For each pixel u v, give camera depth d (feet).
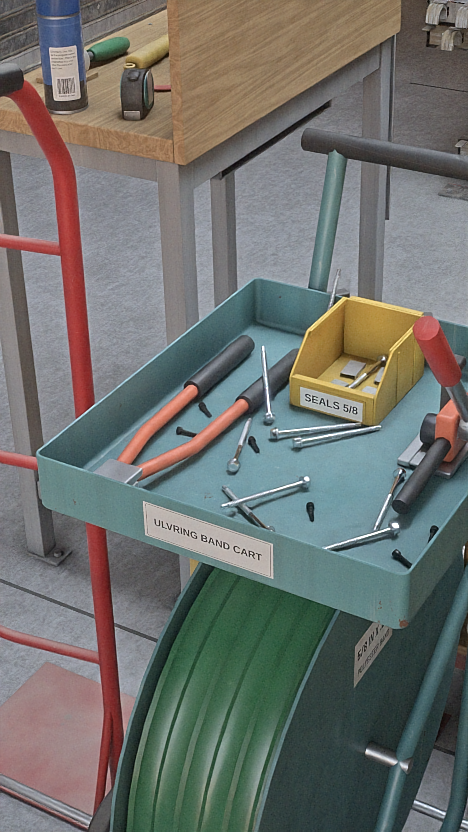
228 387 5.053
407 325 5.018
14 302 7.522
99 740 7.104
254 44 6.713
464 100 15.591
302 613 4.595
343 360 5.179
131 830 4.693
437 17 11.747
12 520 8.828
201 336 5.114
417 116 15.165
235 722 4.482
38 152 6.903
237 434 4.775
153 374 4.870
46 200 13.362
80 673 7.578
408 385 4.977
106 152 6.676
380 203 8.771
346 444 4.704
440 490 4.456
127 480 4.364
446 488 4.465
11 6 14.949
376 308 5.053
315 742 4.607
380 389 4.732
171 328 6.989
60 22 6.501
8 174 7.189
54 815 6.705
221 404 4.951
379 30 7.968
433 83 16.134
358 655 4.768
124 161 6.645
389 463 4.598
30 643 6.024
